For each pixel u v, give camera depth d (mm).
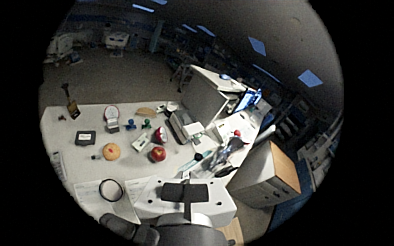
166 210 59
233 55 5399
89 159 197
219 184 113
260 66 4947
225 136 678
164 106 696
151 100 1801
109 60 2305
